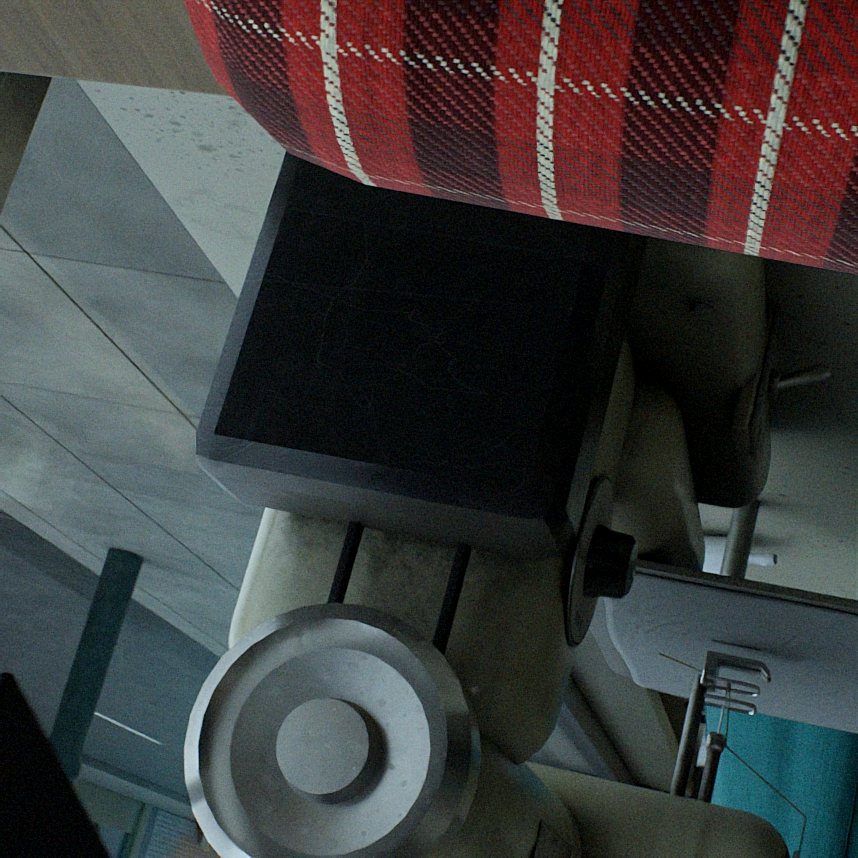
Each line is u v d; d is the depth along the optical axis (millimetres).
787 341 754
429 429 550
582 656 2331
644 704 2578
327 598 597
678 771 826
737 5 195
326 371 566
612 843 787
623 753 3165
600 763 3065
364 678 540
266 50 219
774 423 860
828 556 1065
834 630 762
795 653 830
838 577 1106
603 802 798
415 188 244
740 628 808
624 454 668
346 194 590
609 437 629
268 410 566
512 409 546
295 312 577
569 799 801
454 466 543
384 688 537
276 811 530
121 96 690
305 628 542
